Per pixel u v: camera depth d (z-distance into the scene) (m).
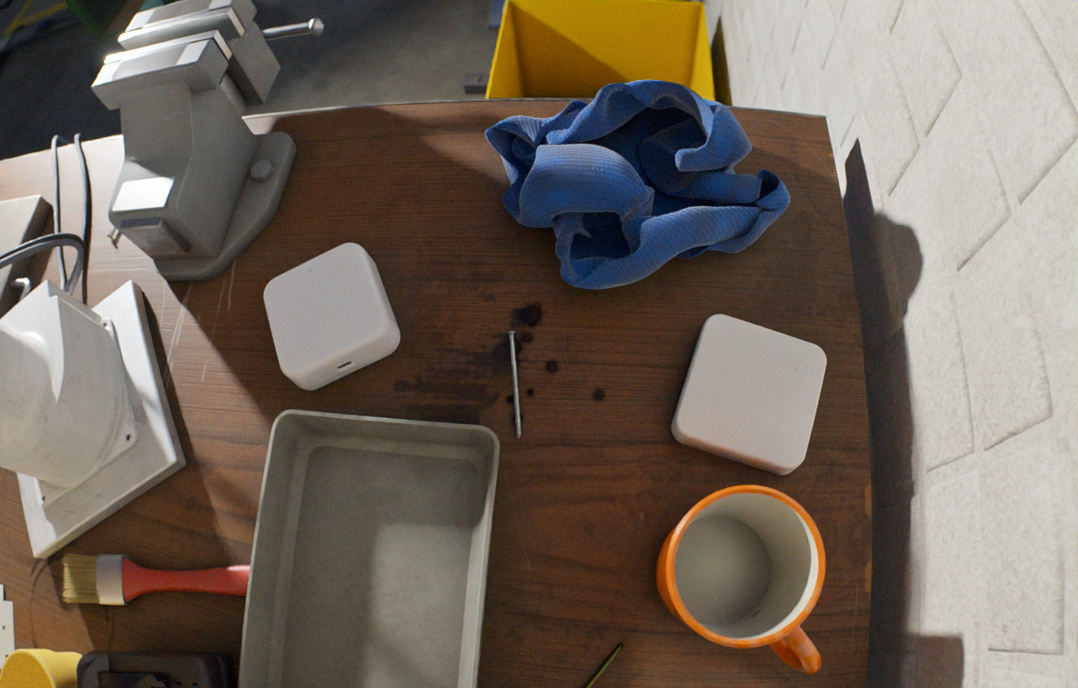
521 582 0.382
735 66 1.102
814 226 0.457
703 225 0.406
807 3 0.622
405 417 0.427
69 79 2.039
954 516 0.316
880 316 0.457
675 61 1.397
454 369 0.436
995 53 0.265
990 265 0.293
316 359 0.410
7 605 0.386
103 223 0.523
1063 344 0.225
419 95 1.720
